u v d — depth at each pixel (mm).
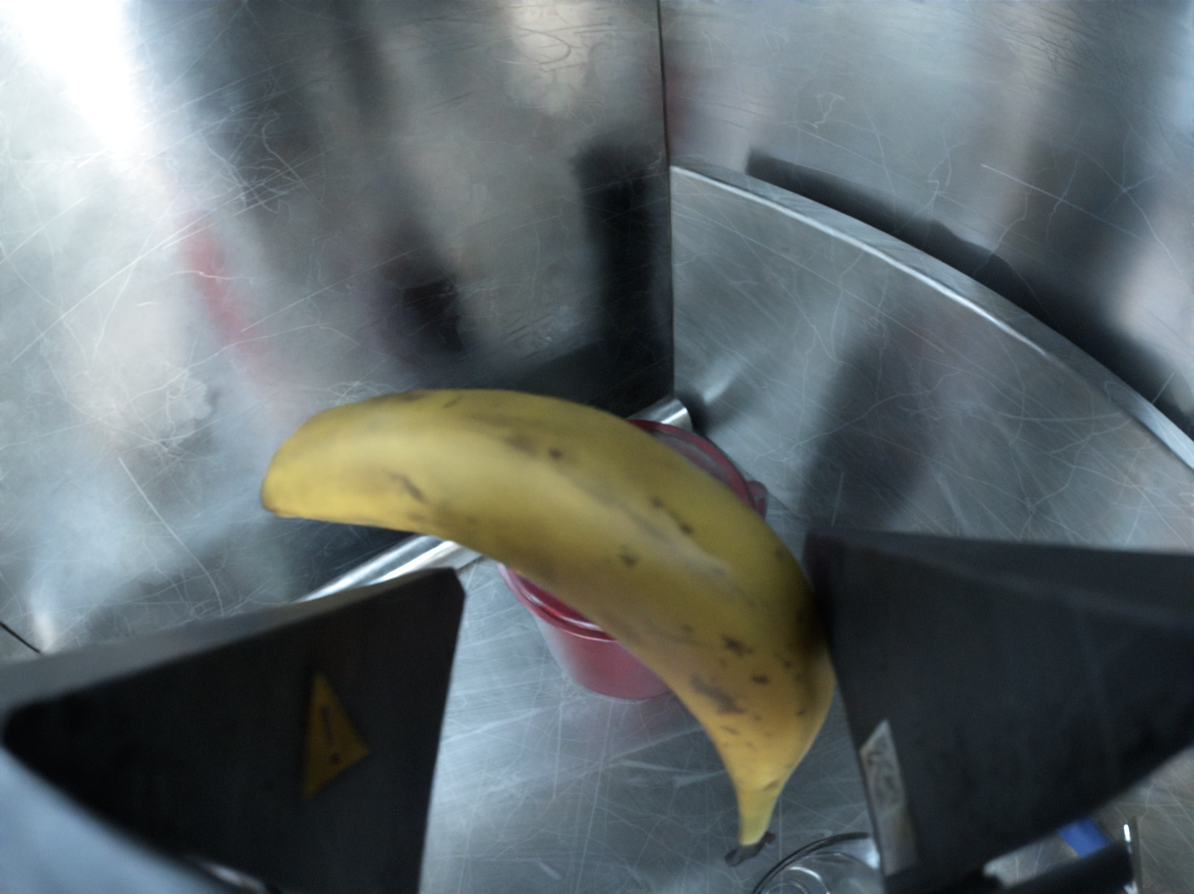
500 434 89
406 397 102
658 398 552
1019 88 140
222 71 176
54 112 121
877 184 240
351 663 66
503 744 291
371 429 97
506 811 261
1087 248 153
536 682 318
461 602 111
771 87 259
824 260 247
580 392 483
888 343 237
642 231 409
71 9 90
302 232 264
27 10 69
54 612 260
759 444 381
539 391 454
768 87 261
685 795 261
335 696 60
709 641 83
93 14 103
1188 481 113
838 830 231
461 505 92
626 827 251
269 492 113
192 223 218
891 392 250
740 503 92
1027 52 125
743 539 86
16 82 91
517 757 285
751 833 101
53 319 183
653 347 501
